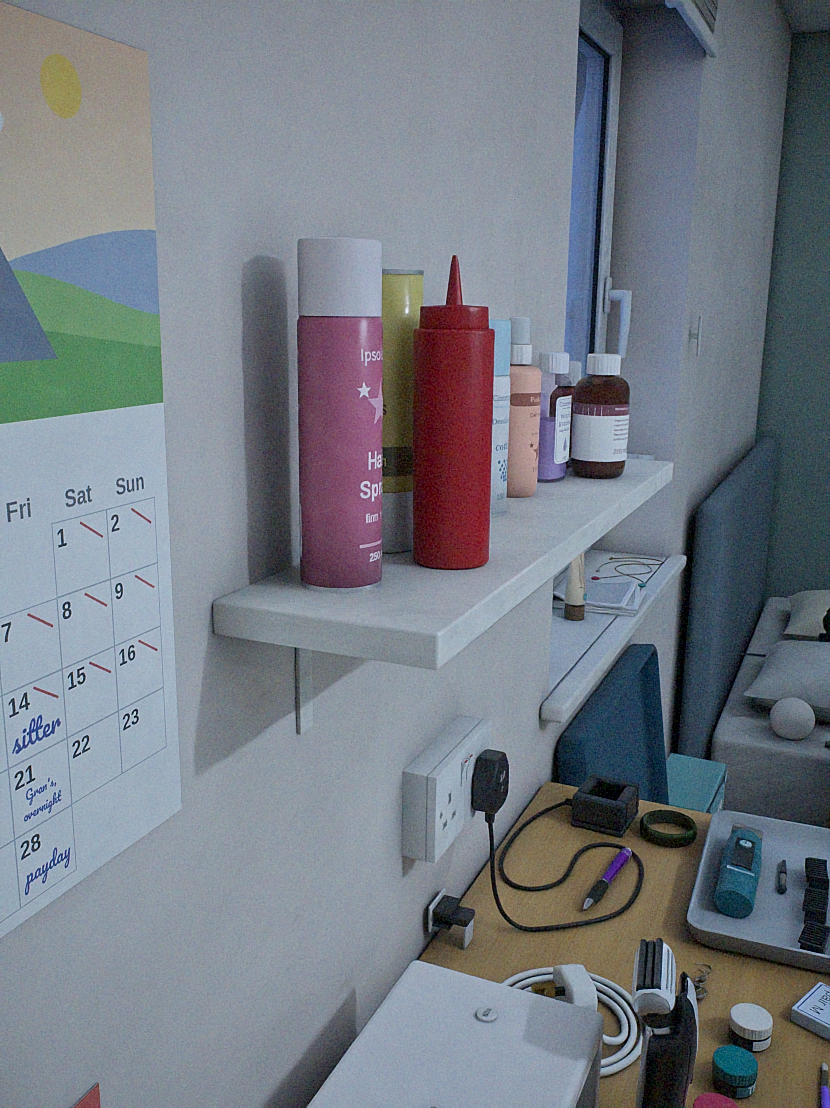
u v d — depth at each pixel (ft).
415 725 3.153
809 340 11.214
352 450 2.075
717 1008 3.127
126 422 1.769
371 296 2.032
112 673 1.806
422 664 1.908
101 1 1.616
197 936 2.159
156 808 1.968
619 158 6.607
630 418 6.932
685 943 3.443
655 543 7.044
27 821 1.653
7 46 1.451
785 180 10.976
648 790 6.258
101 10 1.618
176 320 1.874
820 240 10.964
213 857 2.183
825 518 11.537
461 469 2.273
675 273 6.619
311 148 2.238
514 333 3.115
